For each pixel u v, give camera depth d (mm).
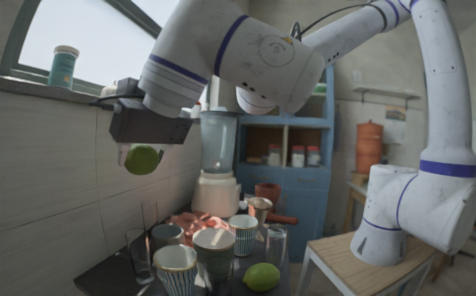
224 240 315
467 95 195
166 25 203
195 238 312
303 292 542
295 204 1434
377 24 344
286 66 199
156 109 236
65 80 206
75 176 249
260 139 1847
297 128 1742
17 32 104
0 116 97
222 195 618
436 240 213
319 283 1165
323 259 459
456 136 216
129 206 400
